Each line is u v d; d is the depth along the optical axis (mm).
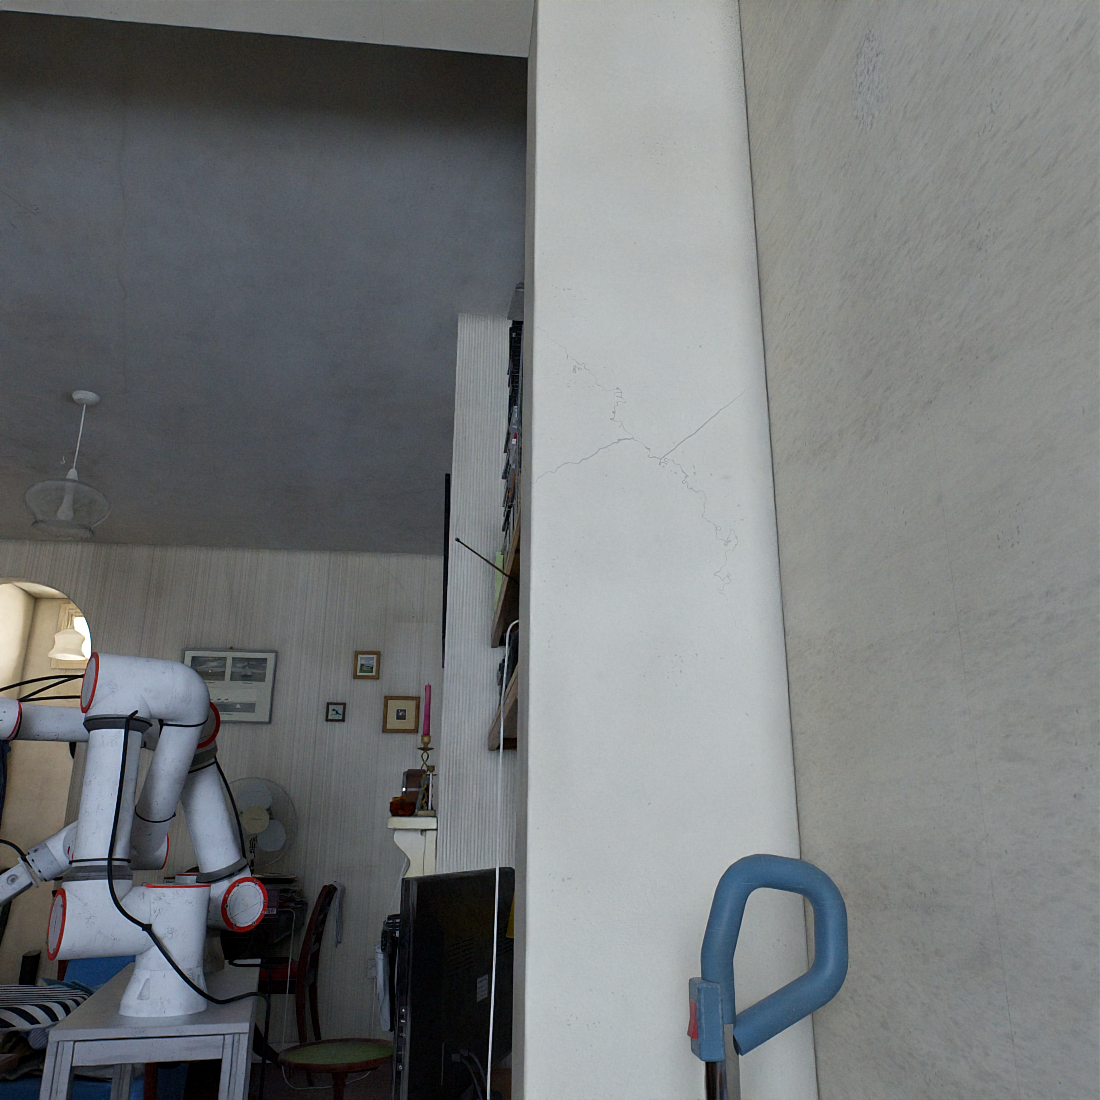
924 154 919
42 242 2625
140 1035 1501
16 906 5975
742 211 1450
